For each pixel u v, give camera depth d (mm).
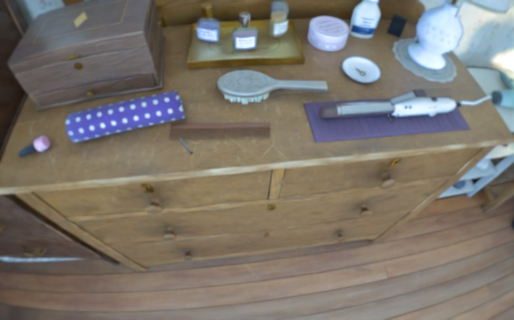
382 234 1070
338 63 613
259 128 500
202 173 455
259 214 693
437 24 528
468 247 1197
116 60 479
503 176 1238
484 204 1326
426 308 1052
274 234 856
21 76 447
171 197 555
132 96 545
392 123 512
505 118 818
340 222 842
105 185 448
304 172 535
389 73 602
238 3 659
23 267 1095
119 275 1119
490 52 971
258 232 814
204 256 988
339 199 680
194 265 1159
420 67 619
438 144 493
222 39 642
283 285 1121
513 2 749
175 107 471
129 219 627
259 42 637
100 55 462
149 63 501
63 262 1130
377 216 849
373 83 580
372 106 487
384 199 729
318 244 1044
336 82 577
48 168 448
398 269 1153
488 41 920
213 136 491
